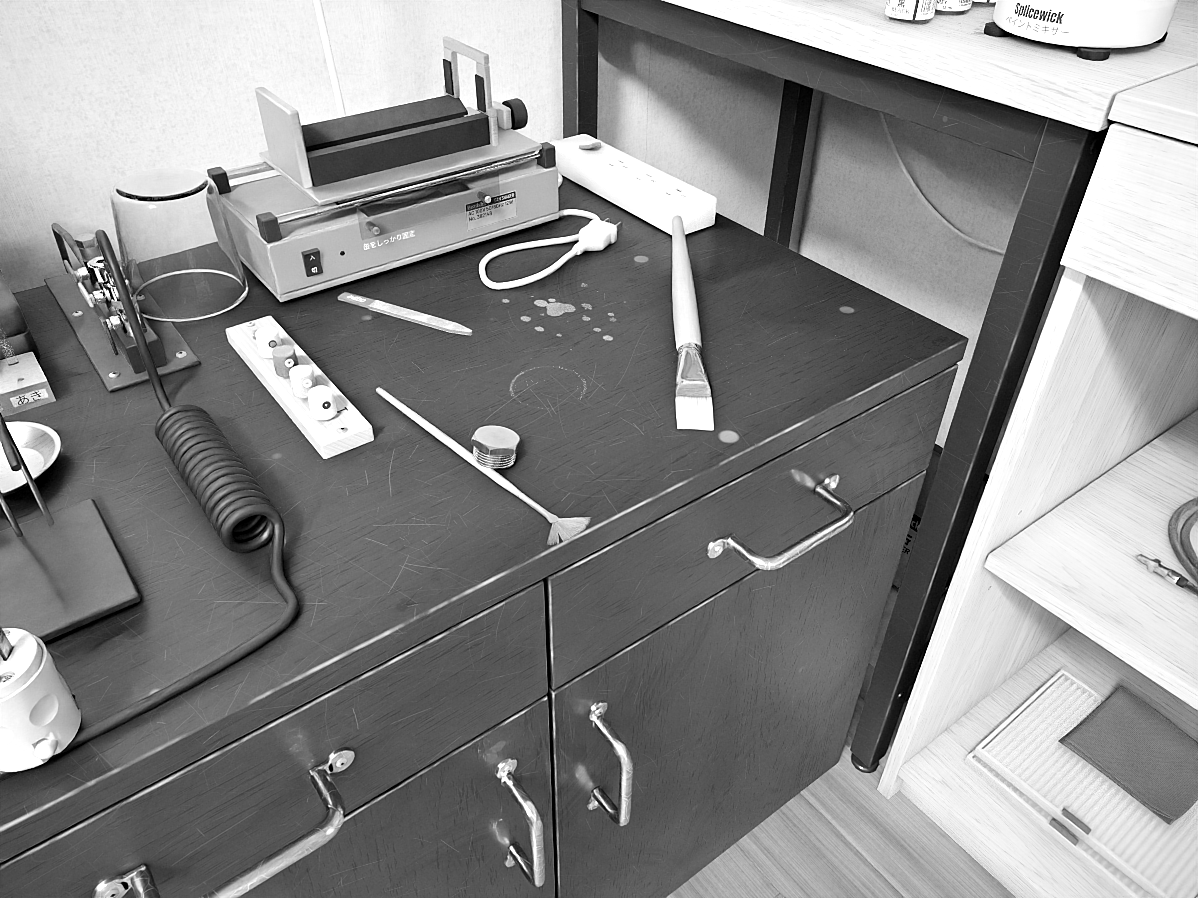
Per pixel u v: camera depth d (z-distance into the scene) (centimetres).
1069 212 64.0
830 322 69.4
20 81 76.8
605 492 53.8
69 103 79.7
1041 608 101.9
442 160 74.4
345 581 48.0
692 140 125.8
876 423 65.7
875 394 63.4
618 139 117.9
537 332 67.9
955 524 81.8
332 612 46.3
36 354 63.3
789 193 133.7
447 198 74.2
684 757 75.2
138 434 57.7
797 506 64.9
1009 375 72.2
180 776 41.7
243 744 43.1
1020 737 100.7
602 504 52.9
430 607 46.6
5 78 76.1
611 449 57.0
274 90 89.3
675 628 63.1
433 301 71.3
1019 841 93.4
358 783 50.1
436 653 48.5
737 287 73.6
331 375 63.1
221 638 44.9
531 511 52.4
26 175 80.5
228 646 44.6
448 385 62.3
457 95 79.1
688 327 64.6
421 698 49.7
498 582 48.6
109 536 49.2
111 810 40.3
